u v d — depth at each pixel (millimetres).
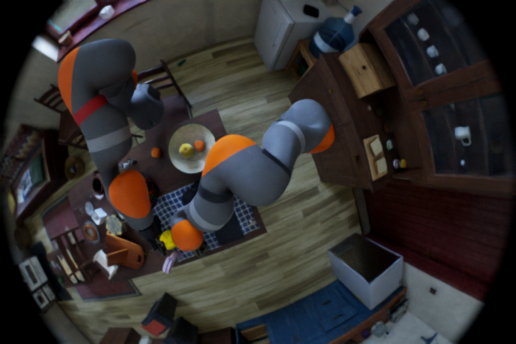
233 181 408
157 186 962
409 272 1230
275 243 1876
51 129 1089
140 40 1035
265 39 1398
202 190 463
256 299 1879
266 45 1448
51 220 1338
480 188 355
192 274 1746
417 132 694
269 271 1883
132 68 316
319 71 1115
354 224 2036
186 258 1004
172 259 848
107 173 404
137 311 1628
